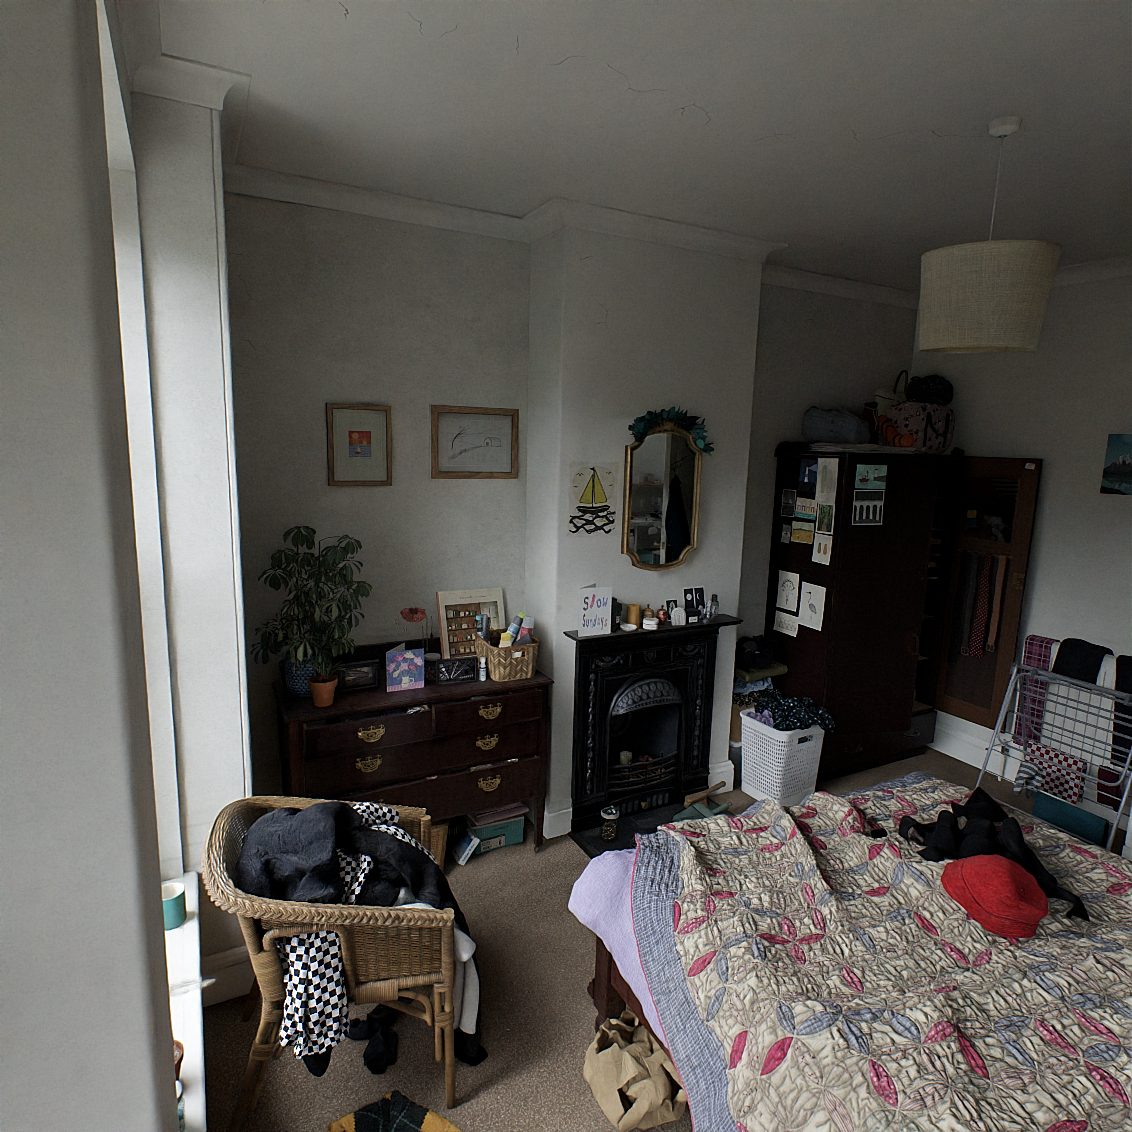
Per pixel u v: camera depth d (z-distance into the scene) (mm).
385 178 2669
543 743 3137
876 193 2674
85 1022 876
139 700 1002
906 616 3867
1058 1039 1476
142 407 1974
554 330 3053
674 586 3491
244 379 2757
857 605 3785
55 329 754
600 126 2174
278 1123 1934
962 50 1704
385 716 2725
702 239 3226
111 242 1001
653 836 2289
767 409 4010
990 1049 1442
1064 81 1832
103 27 1204
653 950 1893
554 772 3335
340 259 2849
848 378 4265
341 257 2849
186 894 2138
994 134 2078
